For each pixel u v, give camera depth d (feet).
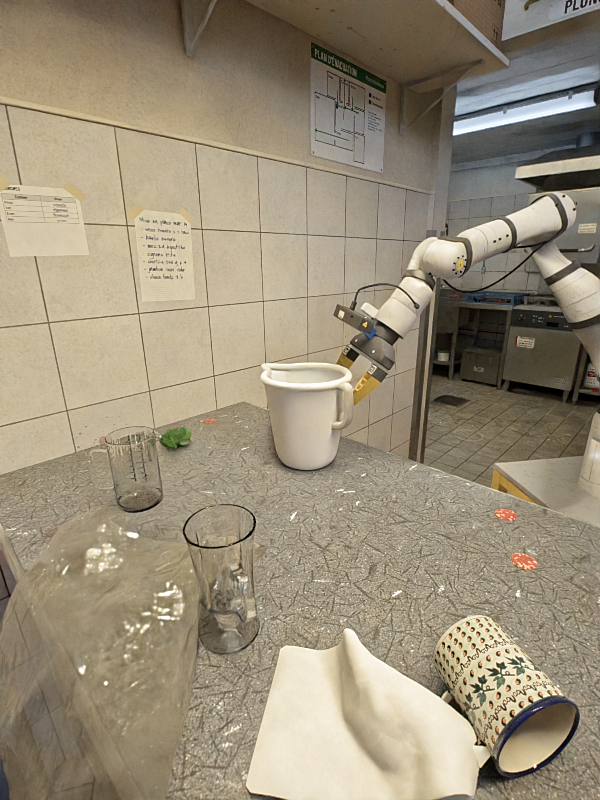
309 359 4.826
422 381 6.841
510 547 1.988
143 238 3.137
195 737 1.196
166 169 3.145
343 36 3.828
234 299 3.874
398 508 2.321
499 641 1.202
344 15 3.492
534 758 1.113
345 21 3.582
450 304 14.557
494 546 1.997
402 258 5.766
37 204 2.602
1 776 3.240
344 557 1.940
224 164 3.487
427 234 6.068
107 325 3.092
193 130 3.236
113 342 3.152
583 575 1.799
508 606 1.645
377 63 4.368
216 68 3.253
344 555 1.953
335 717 1.243
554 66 7.560
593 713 1.239
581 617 1.584
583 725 1.207
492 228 2.670
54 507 2.361
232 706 1.283
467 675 1.159
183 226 3.347
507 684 1.080
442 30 3.727
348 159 4.546
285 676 1.343
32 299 2.704
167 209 3.222
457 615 1.608
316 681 1.344
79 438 3.126
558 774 1.089
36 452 2.928
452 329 14.811
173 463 2.876
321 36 3.825
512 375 13.583
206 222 3.489
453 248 2.493
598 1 4.138
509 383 13.898
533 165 11.348
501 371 13.964
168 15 2.907
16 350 2.702
